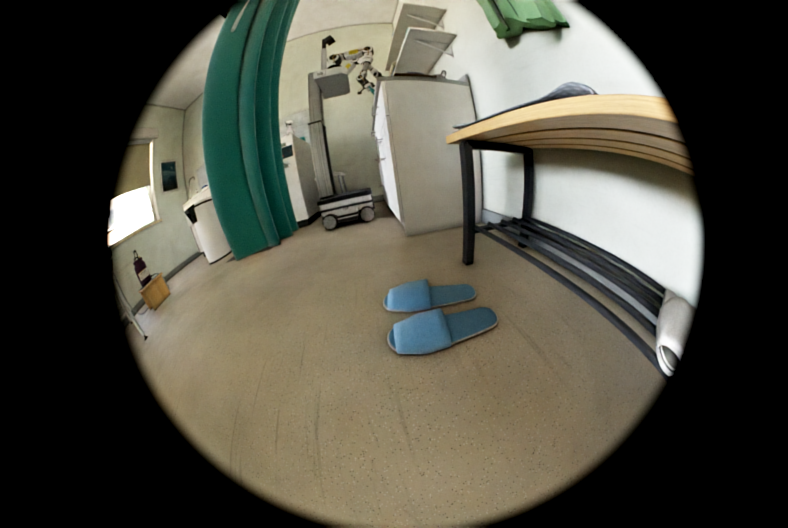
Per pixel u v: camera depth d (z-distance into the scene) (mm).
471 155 421
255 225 371
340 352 306
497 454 77
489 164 767
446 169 798
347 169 1918
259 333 331
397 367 270
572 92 88
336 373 256
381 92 601
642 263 128
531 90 332
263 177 373
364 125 1736
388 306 416
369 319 400
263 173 369
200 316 324
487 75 479
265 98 270
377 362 283
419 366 268
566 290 342
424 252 706
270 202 410
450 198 865
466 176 444
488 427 128
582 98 71
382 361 285
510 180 656
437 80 587
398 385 233
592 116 77
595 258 241
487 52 378
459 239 780
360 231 1089
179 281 630
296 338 335
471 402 180
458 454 97
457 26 374
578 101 80
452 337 309
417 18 402
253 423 92
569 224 404
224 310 398
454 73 683
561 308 297
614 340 133
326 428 141
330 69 704
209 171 219
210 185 236
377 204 2000
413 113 652
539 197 519
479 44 376
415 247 761
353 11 591
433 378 239
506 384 191
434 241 795
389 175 928
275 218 434
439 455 101
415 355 293
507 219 734
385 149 872
